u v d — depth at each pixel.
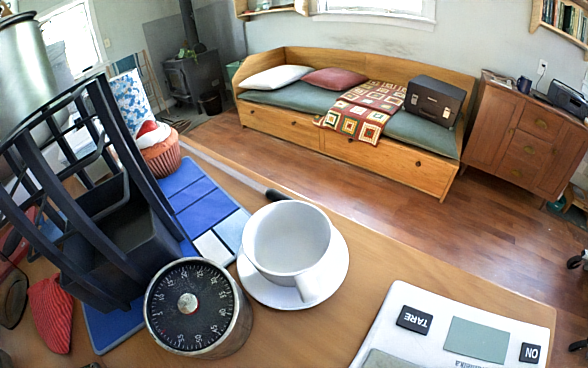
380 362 0.097
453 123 1.142
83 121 0.150
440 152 1.097
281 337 0.135
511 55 0.976
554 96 0.751
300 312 0.149
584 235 0.763
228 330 0.107
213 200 0.242
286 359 0.122
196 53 2.227
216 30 2.553
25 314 0.100
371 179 1.487
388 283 0.159
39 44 0.207
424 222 1.177
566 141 0.727
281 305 0.145
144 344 0.122
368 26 1.558
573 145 0.693
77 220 0.087
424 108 1.234
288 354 0.125
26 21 0.141
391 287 0.142
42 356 0.073
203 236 0.205
